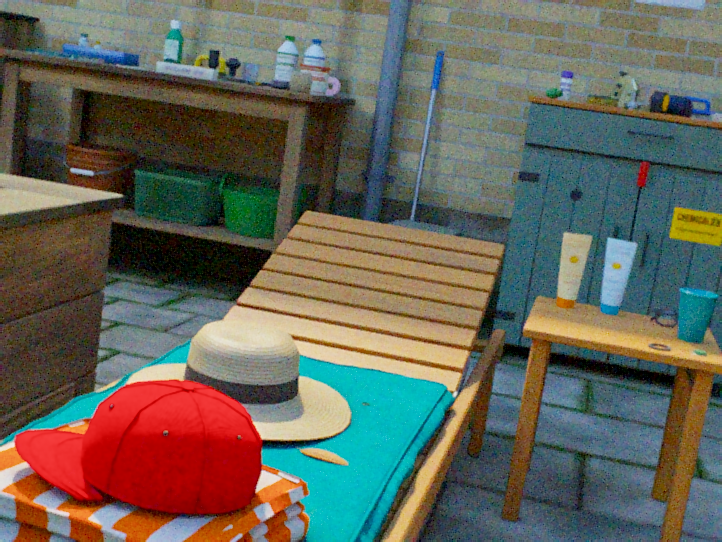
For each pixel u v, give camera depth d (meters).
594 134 3.381
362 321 2.240
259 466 1.109
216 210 3.924
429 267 2.471
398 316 2.267
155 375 1.663
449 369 2.112
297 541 1.176
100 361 2.883
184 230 3.694
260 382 1.555
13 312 1.833
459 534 2.066
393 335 2.214
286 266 2.437
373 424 1.651
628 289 3.424
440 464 1.646
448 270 2.464
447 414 1.925
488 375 2.340
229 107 3.543
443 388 1.926
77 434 1.175
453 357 2.137
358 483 1.392
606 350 2.050
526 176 3.448
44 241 1.894
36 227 1.858
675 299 3.394
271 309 2.269
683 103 3.416
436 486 1.637
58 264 1.960
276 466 1.406
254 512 1.089
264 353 1.560
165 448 1.031
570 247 2.347
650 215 3.375
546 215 3.453
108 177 3.877
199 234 3.682
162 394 1.076
